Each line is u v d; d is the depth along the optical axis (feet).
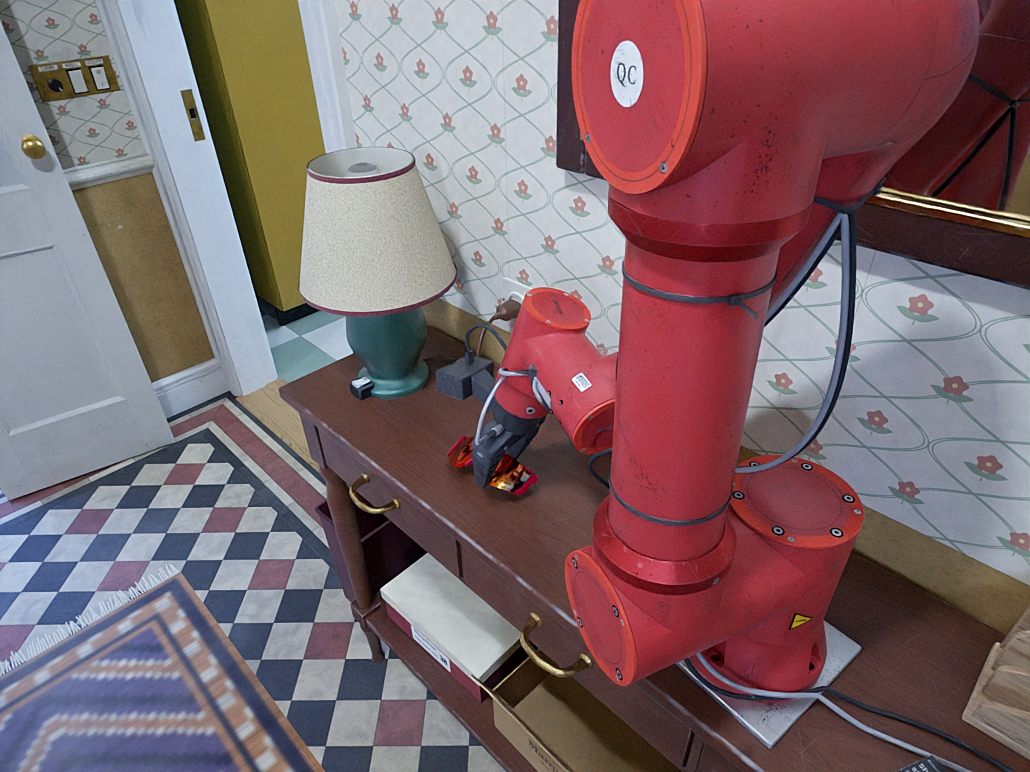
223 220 7.361
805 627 2.012
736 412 1.407
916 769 1.919
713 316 1.246
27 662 5.382
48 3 5.799
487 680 4.246
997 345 2.023
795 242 1.605
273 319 10.078
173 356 7.886
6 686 5.210
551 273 3.319
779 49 0.956
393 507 3.354
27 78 5.903
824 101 1.036
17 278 6.044
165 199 7.076
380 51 3.541
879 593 2.512
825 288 2.335
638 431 1.463
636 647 1.681
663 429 1.416
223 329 7.846
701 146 1.004
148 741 4.818
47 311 6.305
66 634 5.596
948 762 1.989
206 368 8.184
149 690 5.145
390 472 3.157
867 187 1.462
